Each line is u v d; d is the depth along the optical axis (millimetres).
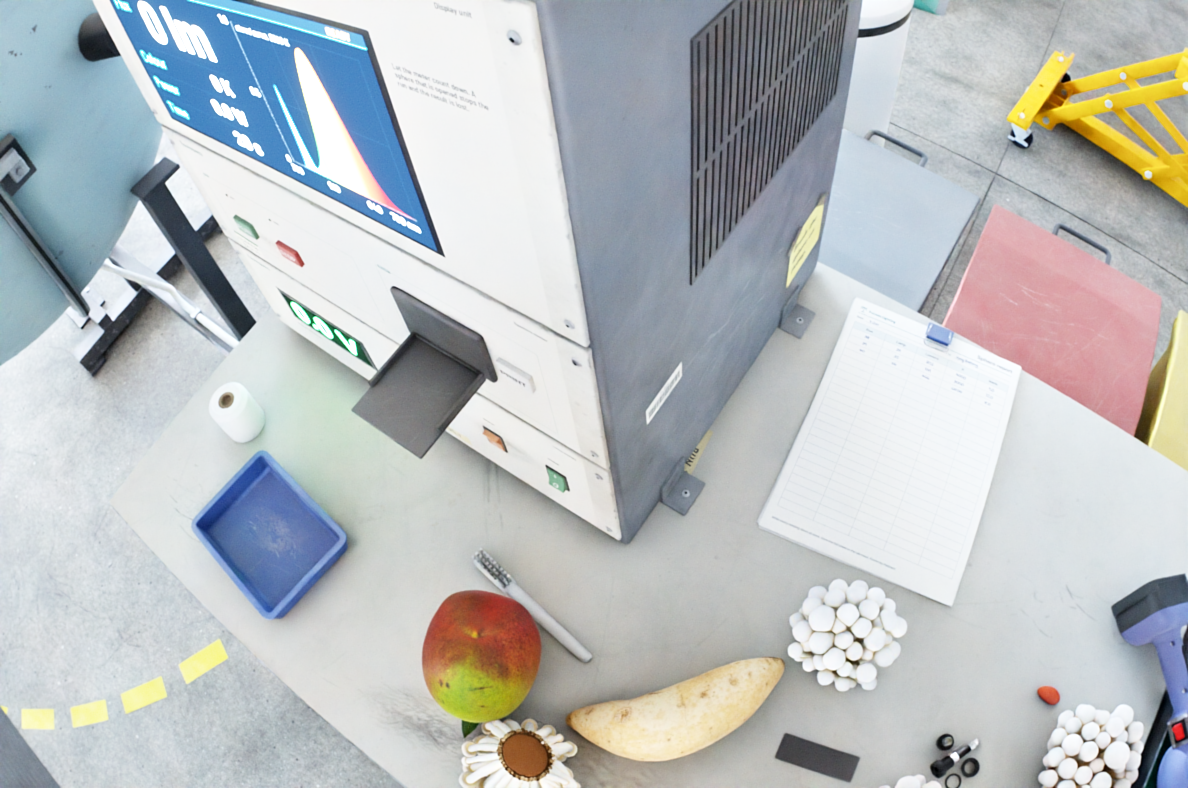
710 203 517
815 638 654
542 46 298
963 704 677
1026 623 706
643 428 636
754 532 783
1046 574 727
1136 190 1935
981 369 843
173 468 869
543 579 777
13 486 1759
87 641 1543
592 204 386
